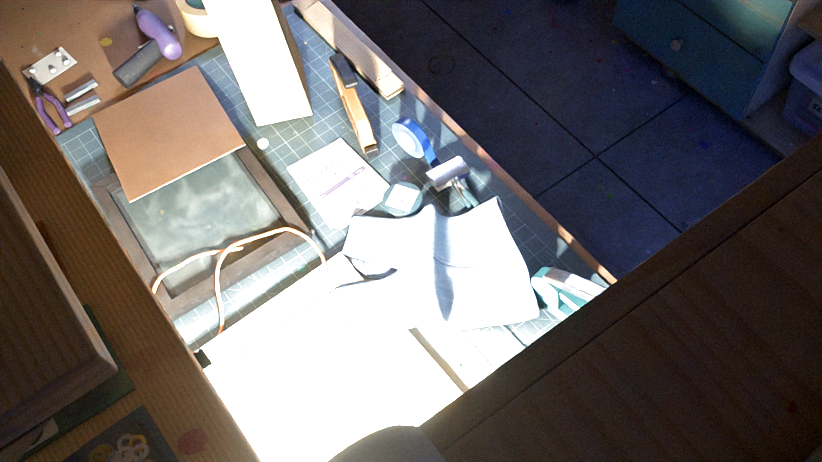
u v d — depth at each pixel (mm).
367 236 1054
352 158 1124
